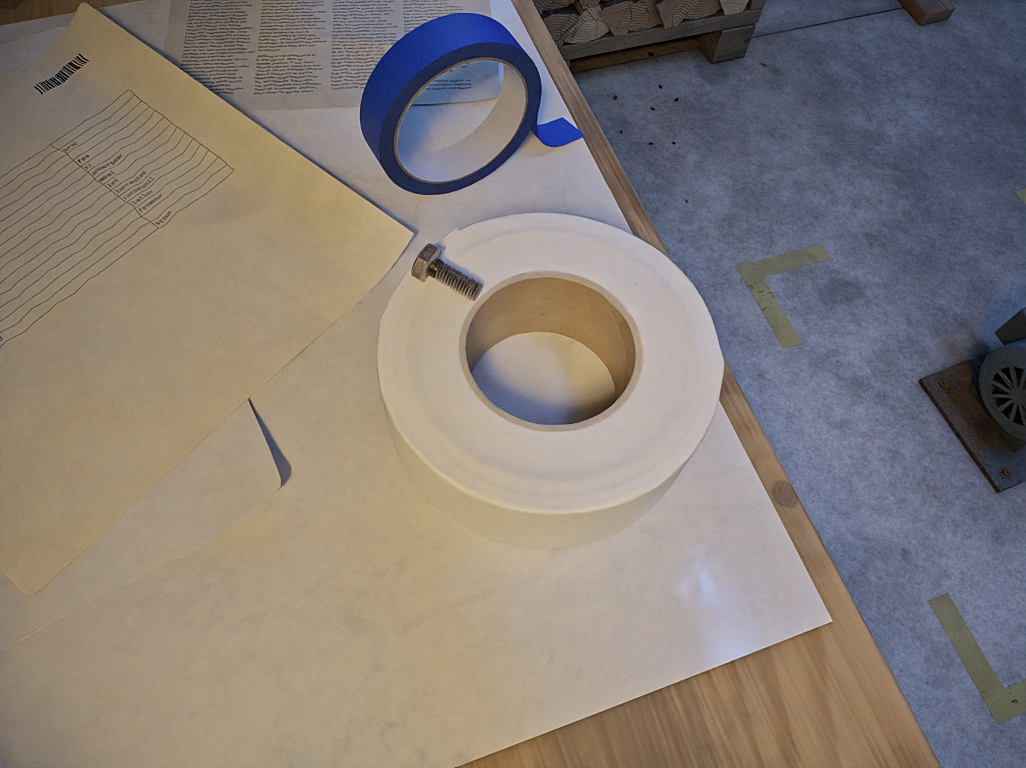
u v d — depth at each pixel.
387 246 0.416
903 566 1.250
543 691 0.324
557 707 0.321
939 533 1.280
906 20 1.894
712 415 0.328
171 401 0.374
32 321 0.390
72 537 0.341
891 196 1.621
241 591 0.336
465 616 0.336
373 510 0.356
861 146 1.684
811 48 1.824
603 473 0.313
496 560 0.348
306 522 0.352
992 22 1.912
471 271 0.355
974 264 1.549
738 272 1.506
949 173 1.662
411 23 0.510
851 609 0.349
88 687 0.315
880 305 1.489
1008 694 1.165
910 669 1.176
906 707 0.331
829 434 1.354
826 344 1.440
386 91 0.369
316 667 0.323
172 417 0.370
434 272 0.342
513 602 0.340
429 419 0.319
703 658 0.334
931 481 1.323
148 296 0.401
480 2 0.523
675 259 1.512
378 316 0.404
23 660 0.318
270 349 0.390
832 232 1.566
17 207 0.423
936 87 1.787
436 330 0.340
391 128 0.379
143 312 0.396
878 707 0.330
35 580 0.332
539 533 0.330
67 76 0.470
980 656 1.190
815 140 1.684
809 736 0.323
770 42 1.826
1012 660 1.190
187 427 0.368
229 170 0.441
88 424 0.366
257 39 0.495
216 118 0.448
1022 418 1.259
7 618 0.324
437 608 0.337
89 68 0.471
